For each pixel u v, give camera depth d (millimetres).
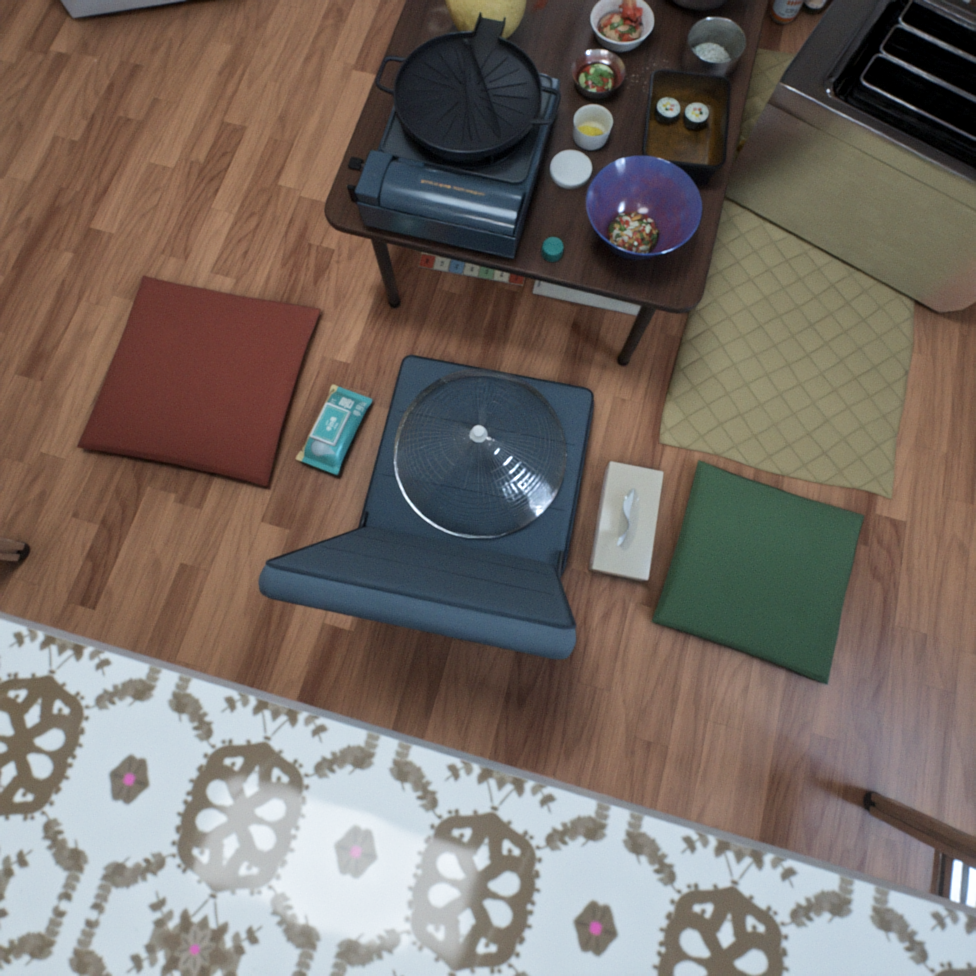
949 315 1309
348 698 1128
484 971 415
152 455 1205
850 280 1326
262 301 1279
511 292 1328
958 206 1083
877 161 1100
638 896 425
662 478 1173
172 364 1230
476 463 1165
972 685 1128
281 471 1233
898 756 1099
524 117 907
